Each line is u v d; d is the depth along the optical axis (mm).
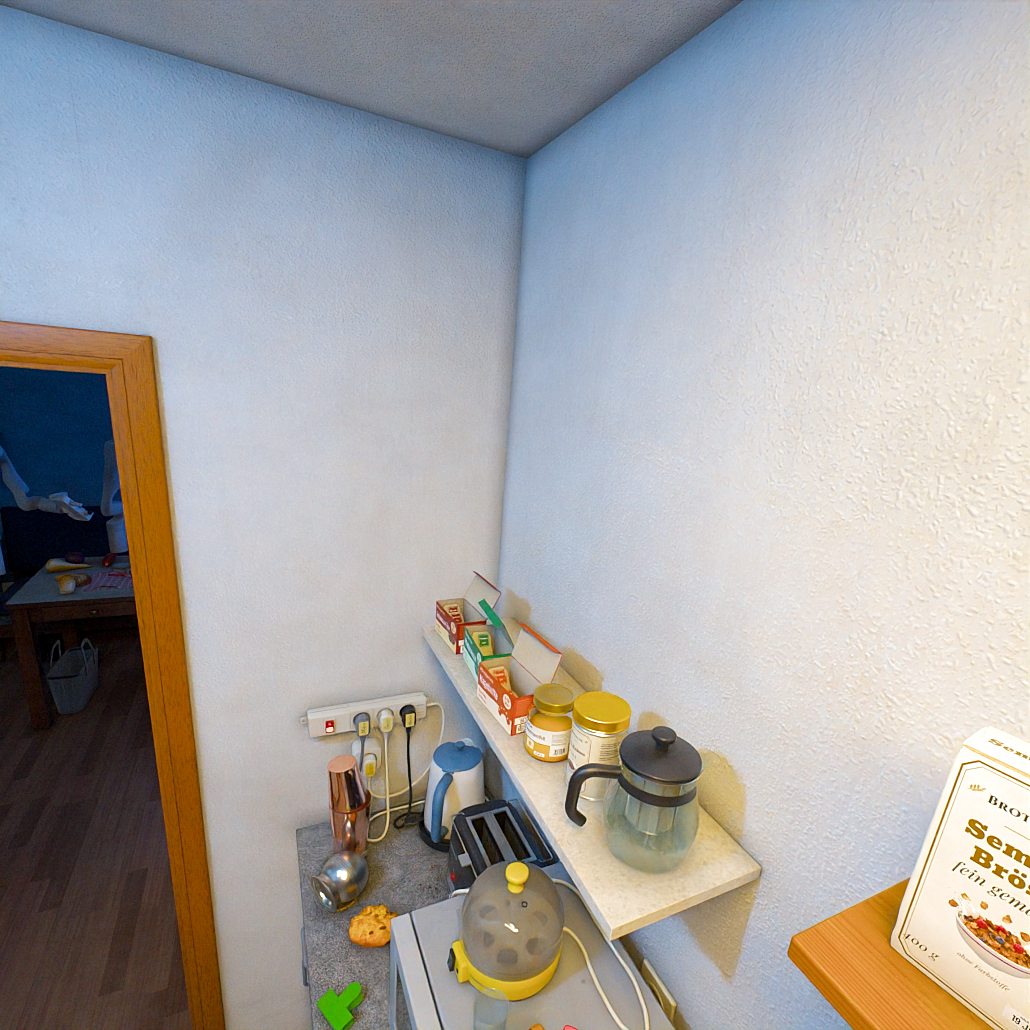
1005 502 451
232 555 1164
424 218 1131
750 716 705
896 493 529
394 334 1172
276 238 1035
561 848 697
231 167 976
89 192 908
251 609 1213
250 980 1499
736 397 699
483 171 1152
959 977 373
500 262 1222
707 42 712
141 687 3462
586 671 1068
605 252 940
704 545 764
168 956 1940
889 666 543
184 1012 1780
